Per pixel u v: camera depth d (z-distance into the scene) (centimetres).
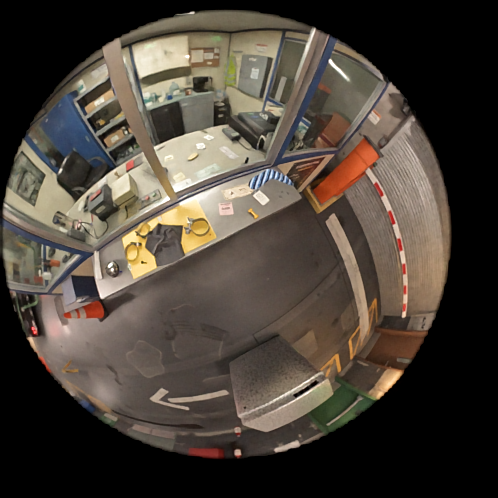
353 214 184.6
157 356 104.1
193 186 59.7
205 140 80.4
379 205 121.4
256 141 69.8
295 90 23.6
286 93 26.4
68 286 40.4
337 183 120.9
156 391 76.8
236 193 62.6
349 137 62.7
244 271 144.9
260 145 76.9
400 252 65.4
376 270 152.8
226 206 60.2
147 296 128.0
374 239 151.4
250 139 77.4
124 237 52.7
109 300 118.3
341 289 142.6
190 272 140.7
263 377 62.9
